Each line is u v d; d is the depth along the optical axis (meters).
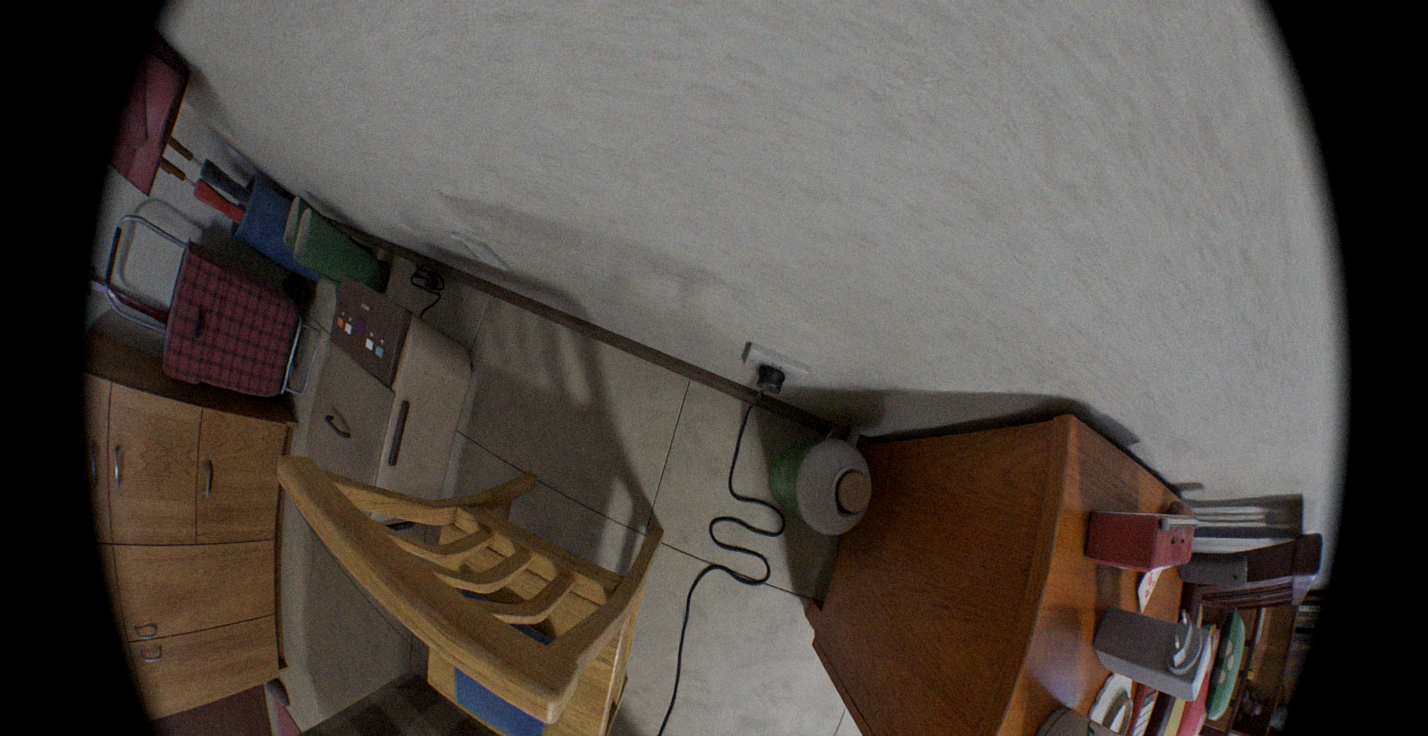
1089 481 0.212
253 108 0.179
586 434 0.806
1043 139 0.091
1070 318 0.159
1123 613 0.170
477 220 0.412
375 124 0.231
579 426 0.809
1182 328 0.094
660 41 0.131
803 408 0.717
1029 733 0.177
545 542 0.550
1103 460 0.215
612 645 0.464
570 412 0.813
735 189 0.213
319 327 0.835
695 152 0.194
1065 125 0.080
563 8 0.121
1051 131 0.086
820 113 0.140
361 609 0.702
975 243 0.161
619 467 0.797
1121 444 0.235
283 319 0.644
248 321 0.494
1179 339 0.100
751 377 0.649
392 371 0.535
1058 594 0.198
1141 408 0.172
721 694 0.721
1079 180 0.093
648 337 0.672
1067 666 0.186
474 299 0.852
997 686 0.206
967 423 0.407
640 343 0.747
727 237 0.268
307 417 0.785
